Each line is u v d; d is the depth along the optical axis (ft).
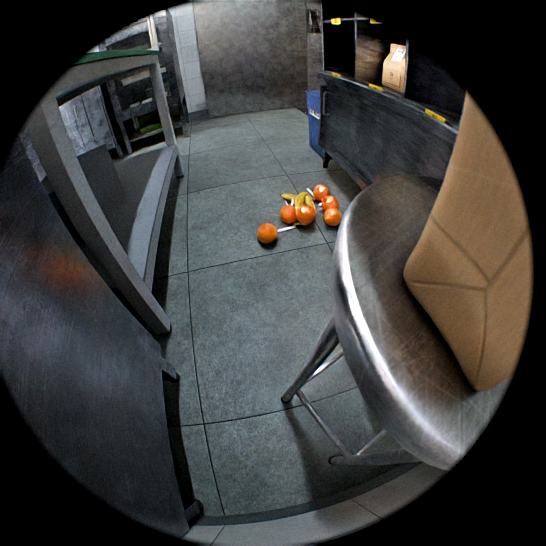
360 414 1.880
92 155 2.212
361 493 1.175
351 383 2.087
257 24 4.682
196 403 2.078
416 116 1.566
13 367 0.426
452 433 0.244
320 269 2.957
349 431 1.793
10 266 0.511
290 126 6.141
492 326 0.237
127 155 6.072
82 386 0.787
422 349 0.358
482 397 0.266
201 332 2.554
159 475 1.062
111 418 0.905
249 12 4.258
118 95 4.787
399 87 1.934
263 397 2.093
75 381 0.751
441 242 0.313
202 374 2.264
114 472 0.698
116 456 0.784
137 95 5.912
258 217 3.626
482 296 0.253
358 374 0.401
